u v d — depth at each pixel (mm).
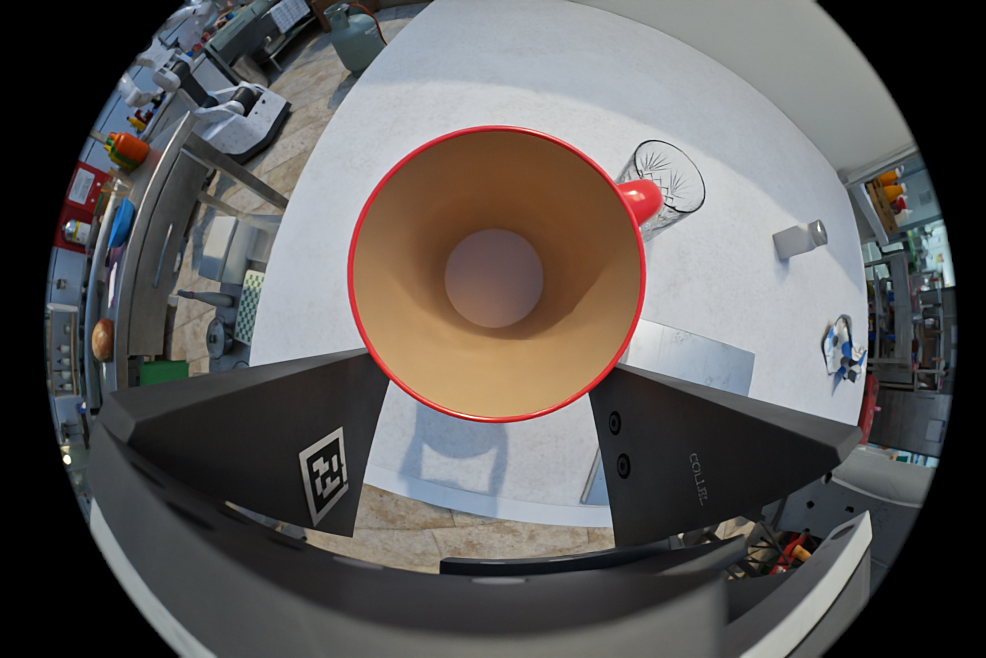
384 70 277
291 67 1103
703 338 256
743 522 1030
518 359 132
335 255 266
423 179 82
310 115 1080
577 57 283
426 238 130
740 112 289
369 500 1015
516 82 278
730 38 204
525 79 278
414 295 129
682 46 295
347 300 264
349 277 73
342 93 1087
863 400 695
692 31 250
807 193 286
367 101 274
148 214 177
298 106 1083
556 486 261
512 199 126
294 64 1105
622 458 71
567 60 282
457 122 274
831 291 279
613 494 73
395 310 102
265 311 262
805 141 297
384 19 1128
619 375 81
